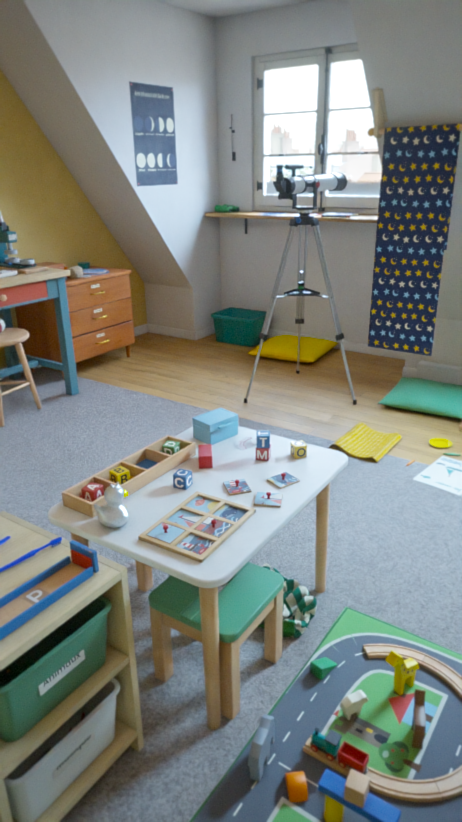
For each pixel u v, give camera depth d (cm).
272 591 154.5
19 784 113.9
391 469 271.8
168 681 162.5
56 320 373.1
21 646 105.4
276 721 149.8
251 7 394.3
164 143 404.9
